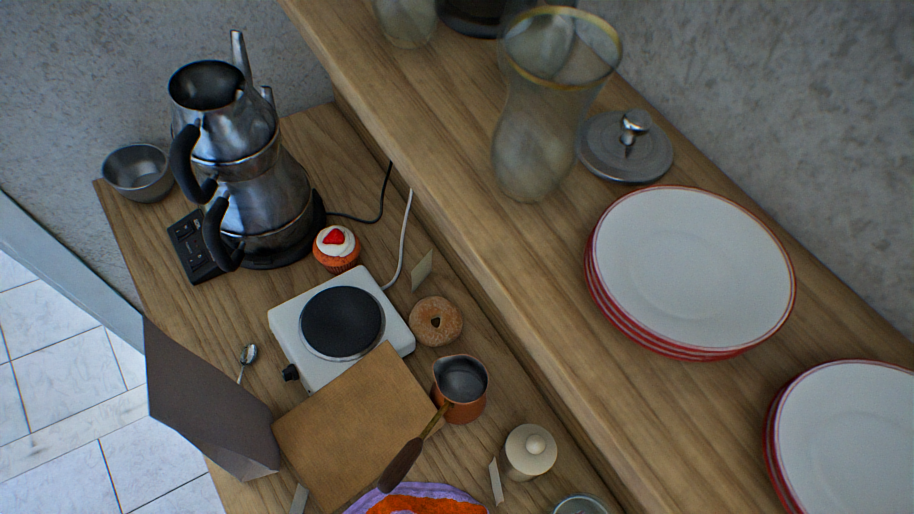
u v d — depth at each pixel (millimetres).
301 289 751
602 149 310
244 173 617
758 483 232
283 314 672
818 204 279
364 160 870
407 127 320
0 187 786
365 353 651
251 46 804
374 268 774
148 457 1490
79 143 790
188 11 722
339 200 828
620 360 256
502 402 689
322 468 631
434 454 653
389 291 757
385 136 322
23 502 1420
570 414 646
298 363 644
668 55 317
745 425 244
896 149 239
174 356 449
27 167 782
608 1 338
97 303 1057
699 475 232
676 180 312
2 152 749
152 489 1452
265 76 855
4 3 622
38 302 1693
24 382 1570
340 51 349
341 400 637
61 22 662
